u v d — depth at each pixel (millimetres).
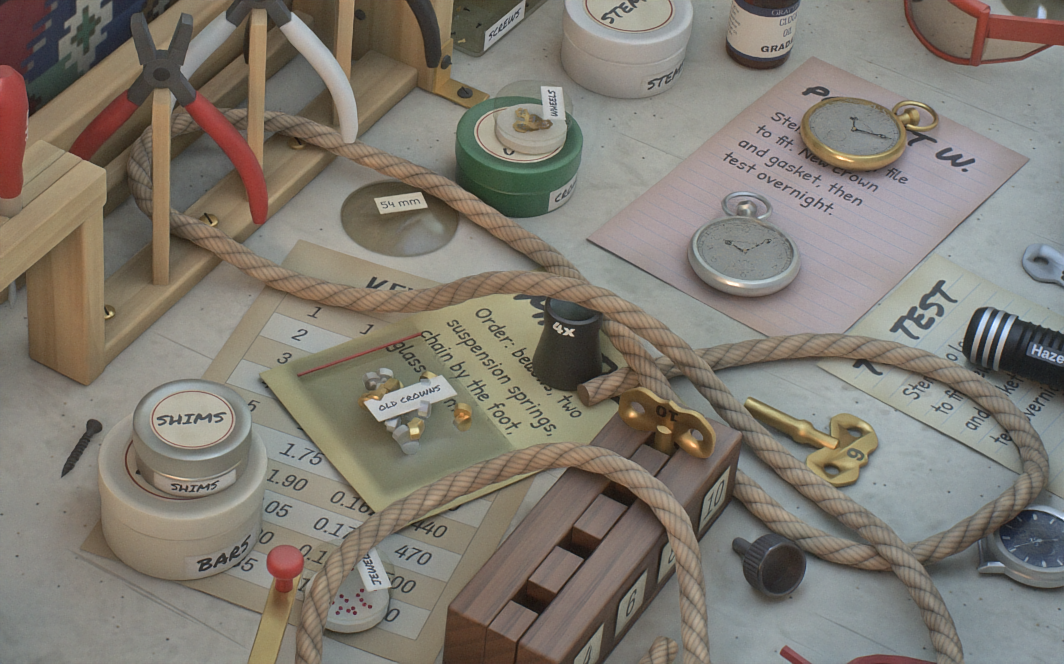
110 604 1104
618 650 1096
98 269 1165
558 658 1041
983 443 1194
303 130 1306
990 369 1231
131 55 1297
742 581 1128
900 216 1311
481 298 1249
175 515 1091
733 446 1132
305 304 1244
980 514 1134
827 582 1129
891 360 1224
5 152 1088
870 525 1129
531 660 1046
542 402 1200
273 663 968
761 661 1095
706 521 1136
